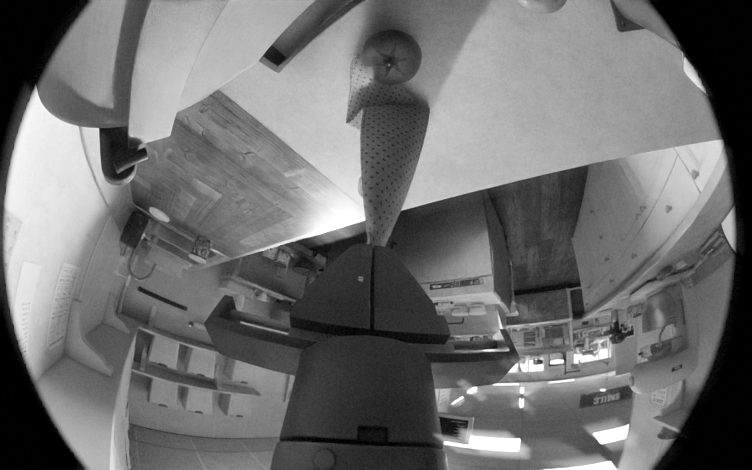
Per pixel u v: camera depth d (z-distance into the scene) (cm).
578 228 160.7
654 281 50.1
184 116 26.5
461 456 190.2
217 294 201.0
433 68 19.4
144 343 123.7
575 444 129.3
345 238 194.4
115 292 92.5
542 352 280.7
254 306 233.6
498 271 117.6
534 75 16.3
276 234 63.6
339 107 25.8
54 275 16.2
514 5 10.5
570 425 194.5
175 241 102.1
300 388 6.1
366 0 13.5
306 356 7.4
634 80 9.3
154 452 67.1
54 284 16.2
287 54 19.3
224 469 98.6
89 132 16.3
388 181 18.5
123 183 8.0
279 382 231.6
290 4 7.8
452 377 8.8
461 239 120.9
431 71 19.7
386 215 18.0
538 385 629.0
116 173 7.3
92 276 44.4
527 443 186.5
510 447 188.2
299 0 8.0
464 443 214.2
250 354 8.6
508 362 8.4
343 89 23.4
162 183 45.4
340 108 25.9
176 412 123.7
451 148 29.0
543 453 142.5
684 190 20.0
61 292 19.8
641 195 48.8
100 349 41.2
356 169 36.0
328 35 17.2
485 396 567.4
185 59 5.3
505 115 22.2
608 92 13.0
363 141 19.7
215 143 32.5
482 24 13.5
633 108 12.2
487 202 132.7
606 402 187.5
